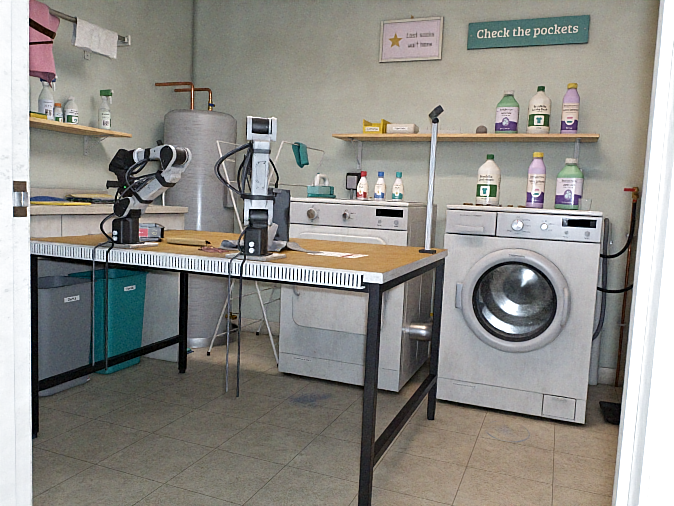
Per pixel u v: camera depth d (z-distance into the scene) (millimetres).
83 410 2514
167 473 1987
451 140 3405
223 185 3655
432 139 2270
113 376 2988
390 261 1924
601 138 3158
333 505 1829
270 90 3902
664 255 515
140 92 3646
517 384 2659
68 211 2419
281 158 3908
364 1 3608
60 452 2107
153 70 3742
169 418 2470
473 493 1944
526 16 3257
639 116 3080
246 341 3821
